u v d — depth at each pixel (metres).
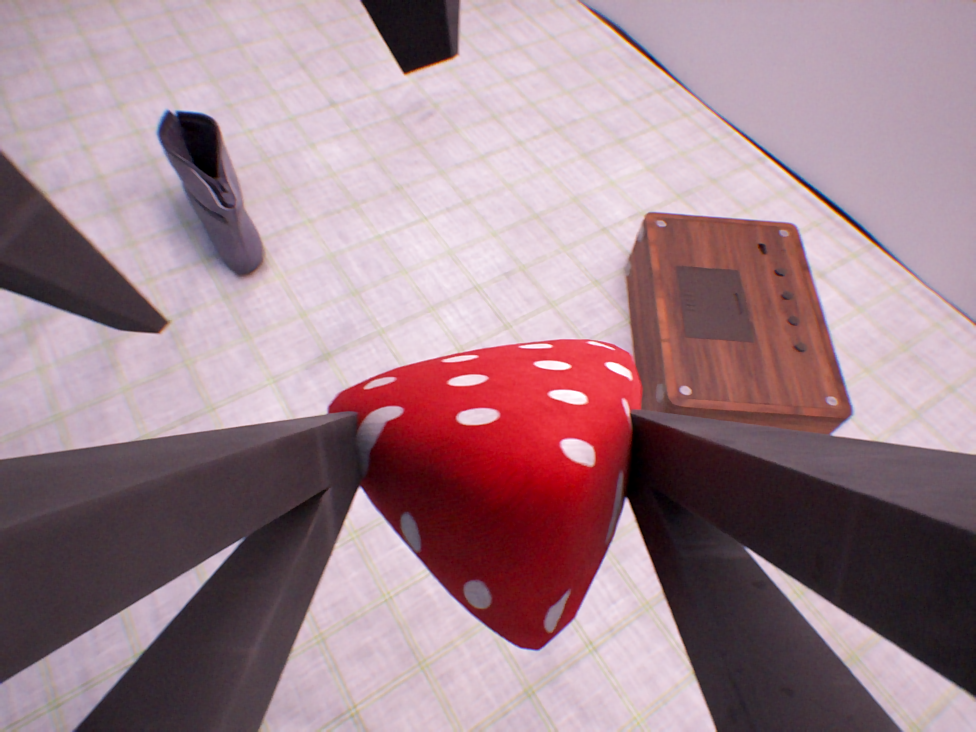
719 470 0.069
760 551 0.060
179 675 0.070
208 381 0.372
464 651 0.304
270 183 0.461
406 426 0.096
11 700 0.282
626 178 0.489
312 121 0.500
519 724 0.289
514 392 0.093
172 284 0.407
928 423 0.389
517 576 0.092
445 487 0.091
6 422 0.350
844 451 0.061
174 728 0.066
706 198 0.483
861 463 0.055
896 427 0.386
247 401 0.366
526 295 0.421
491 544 0.090
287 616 0.081
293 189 0.459
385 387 0.107
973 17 0.367
